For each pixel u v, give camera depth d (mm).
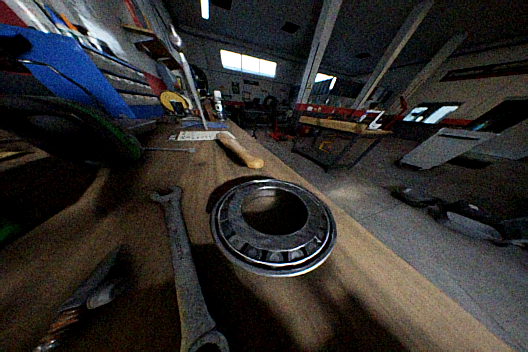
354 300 68
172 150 242
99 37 664
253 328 56
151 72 1253
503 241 903
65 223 94
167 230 91
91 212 104
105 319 55
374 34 3756
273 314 61
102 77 399
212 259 80
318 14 3184
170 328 55
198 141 322
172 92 865
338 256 88
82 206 109
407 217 1121
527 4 2472
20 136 117
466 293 646
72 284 65
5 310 55
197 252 83
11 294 60
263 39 4561
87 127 125
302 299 66
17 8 311
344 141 4185
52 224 92
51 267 70
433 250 850
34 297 59
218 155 244
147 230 94
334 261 85
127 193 128
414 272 83
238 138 387
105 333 52
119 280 62
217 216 94
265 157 255
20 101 100
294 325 58
